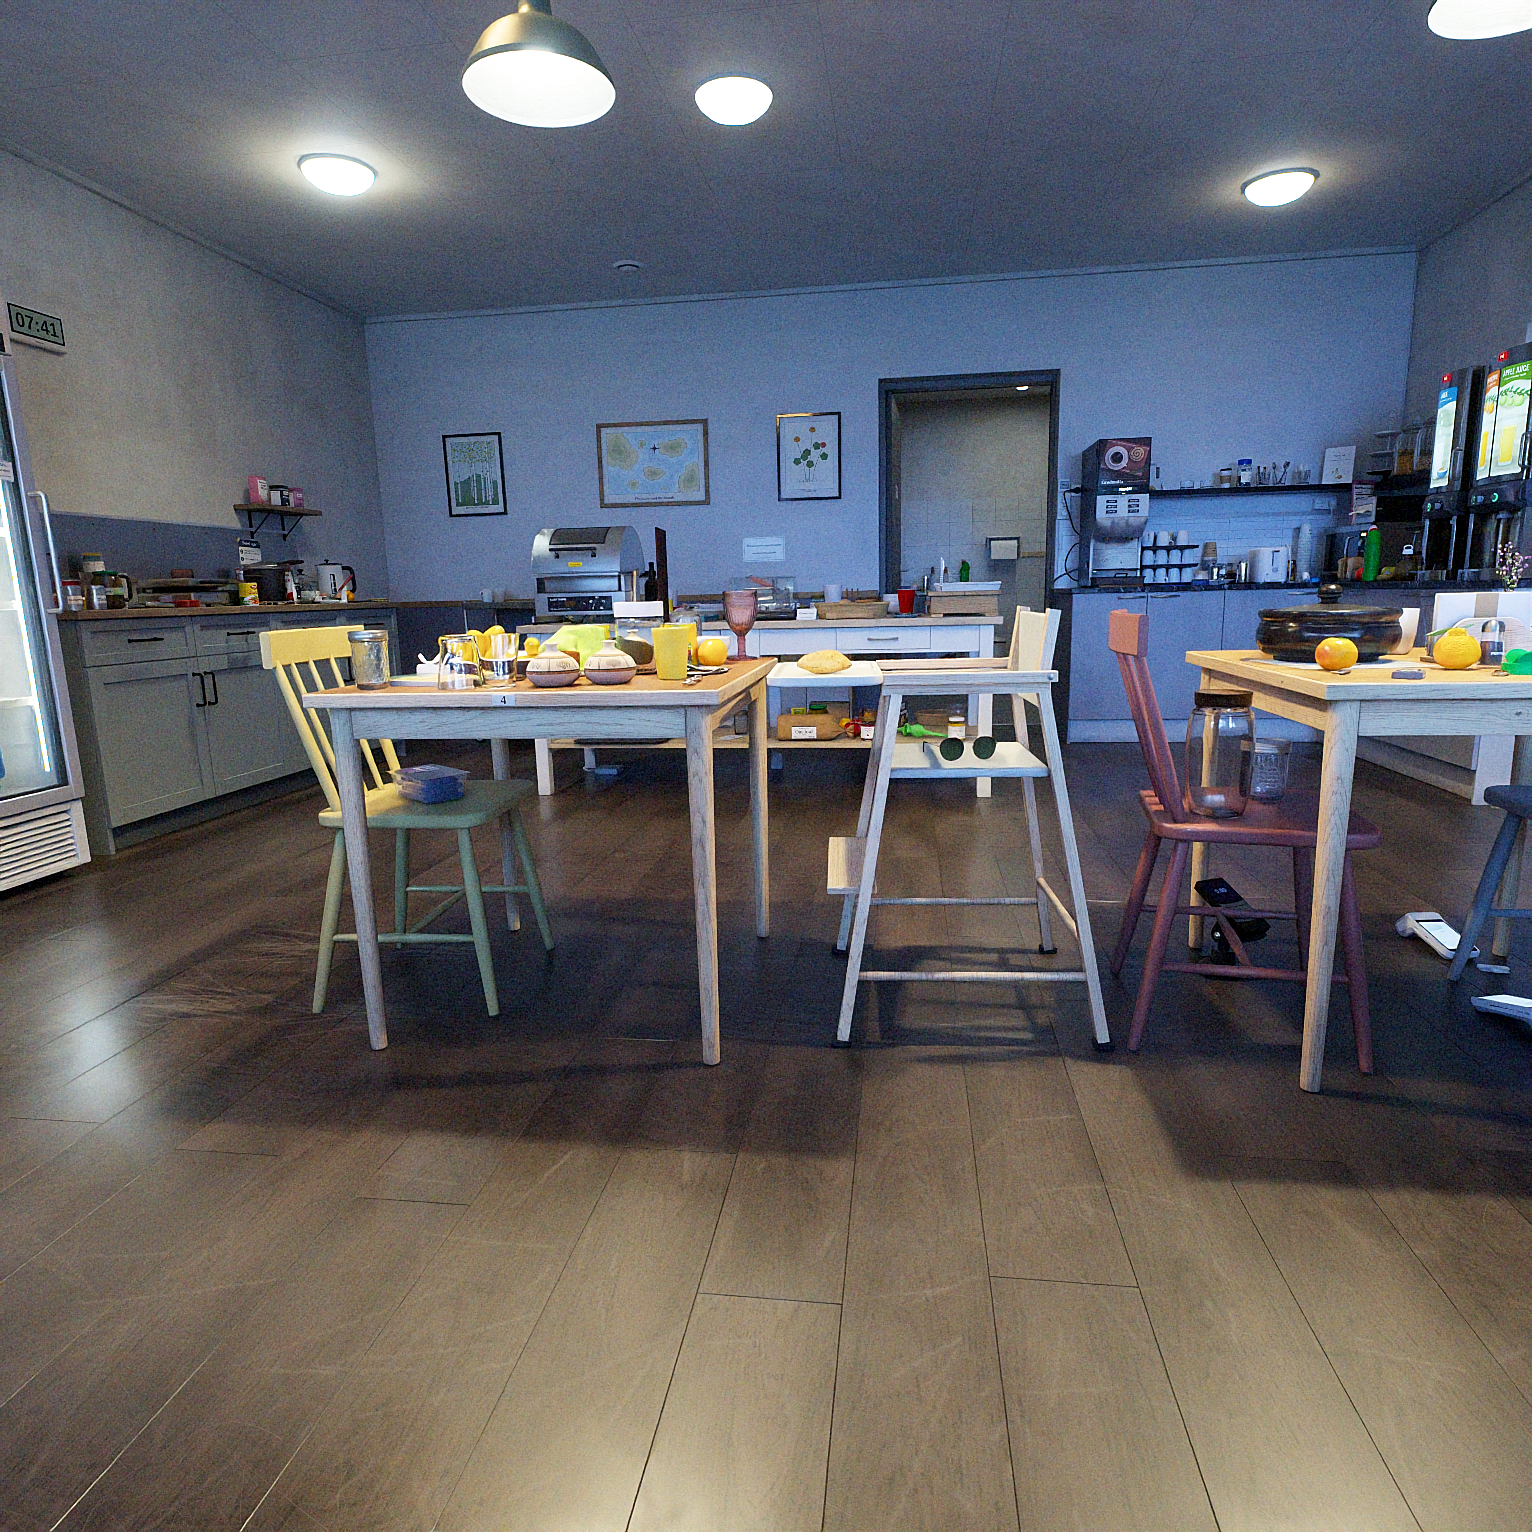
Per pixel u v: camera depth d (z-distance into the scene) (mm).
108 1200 1491
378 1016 1950
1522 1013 1910
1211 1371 1117
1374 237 5155
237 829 3922
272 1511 974
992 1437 1037
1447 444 4098
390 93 3439
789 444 5954
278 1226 1418
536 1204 1455
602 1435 1052
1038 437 8282
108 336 4205
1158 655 5331
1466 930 2129
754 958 2407
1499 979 2172
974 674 1848
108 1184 1532
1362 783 4257
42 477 3884
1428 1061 1814
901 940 2504
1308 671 1741
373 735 1835
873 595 6058
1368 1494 962
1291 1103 1681
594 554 4224
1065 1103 1700
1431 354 5183
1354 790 4123
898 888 2937
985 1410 1071
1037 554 8447
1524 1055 1828
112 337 4226
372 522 6290
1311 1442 1022
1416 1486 970
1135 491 5227
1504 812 3680
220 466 4894
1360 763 4713
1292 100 3652
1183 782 4373
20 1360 1177
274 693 4461
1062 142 3953
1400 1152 1531
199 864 3408
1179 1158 1530
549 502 6239
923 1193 1457
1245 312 5480
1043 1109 1682
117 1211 1463
